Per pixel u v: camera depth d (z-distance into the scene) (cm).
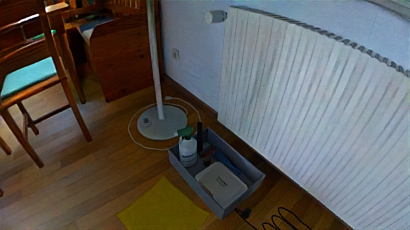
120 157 98.1
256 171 84.2
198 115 127.5
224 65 79.6
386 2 29.5
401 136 34.4
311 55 48.9
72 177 85.0
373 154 42.6
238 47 69.6
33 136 103.9
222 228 72.2
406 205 35.3
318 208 77.4
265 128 75.4
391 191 39.1
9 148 89.0
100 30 104.0
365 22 40.8
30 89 68.0
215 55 101.4
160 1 121.1
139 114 126.6
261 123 76.8
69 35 166.6
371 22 39.3
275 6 62.7
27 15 50.0
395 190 38.4
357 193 50.0
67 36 165.2
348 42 43.7
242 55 70.5
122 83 135.6
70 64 110.7
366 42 43.1
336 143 52.5
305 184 68.6
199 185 76.7
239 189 83.3
